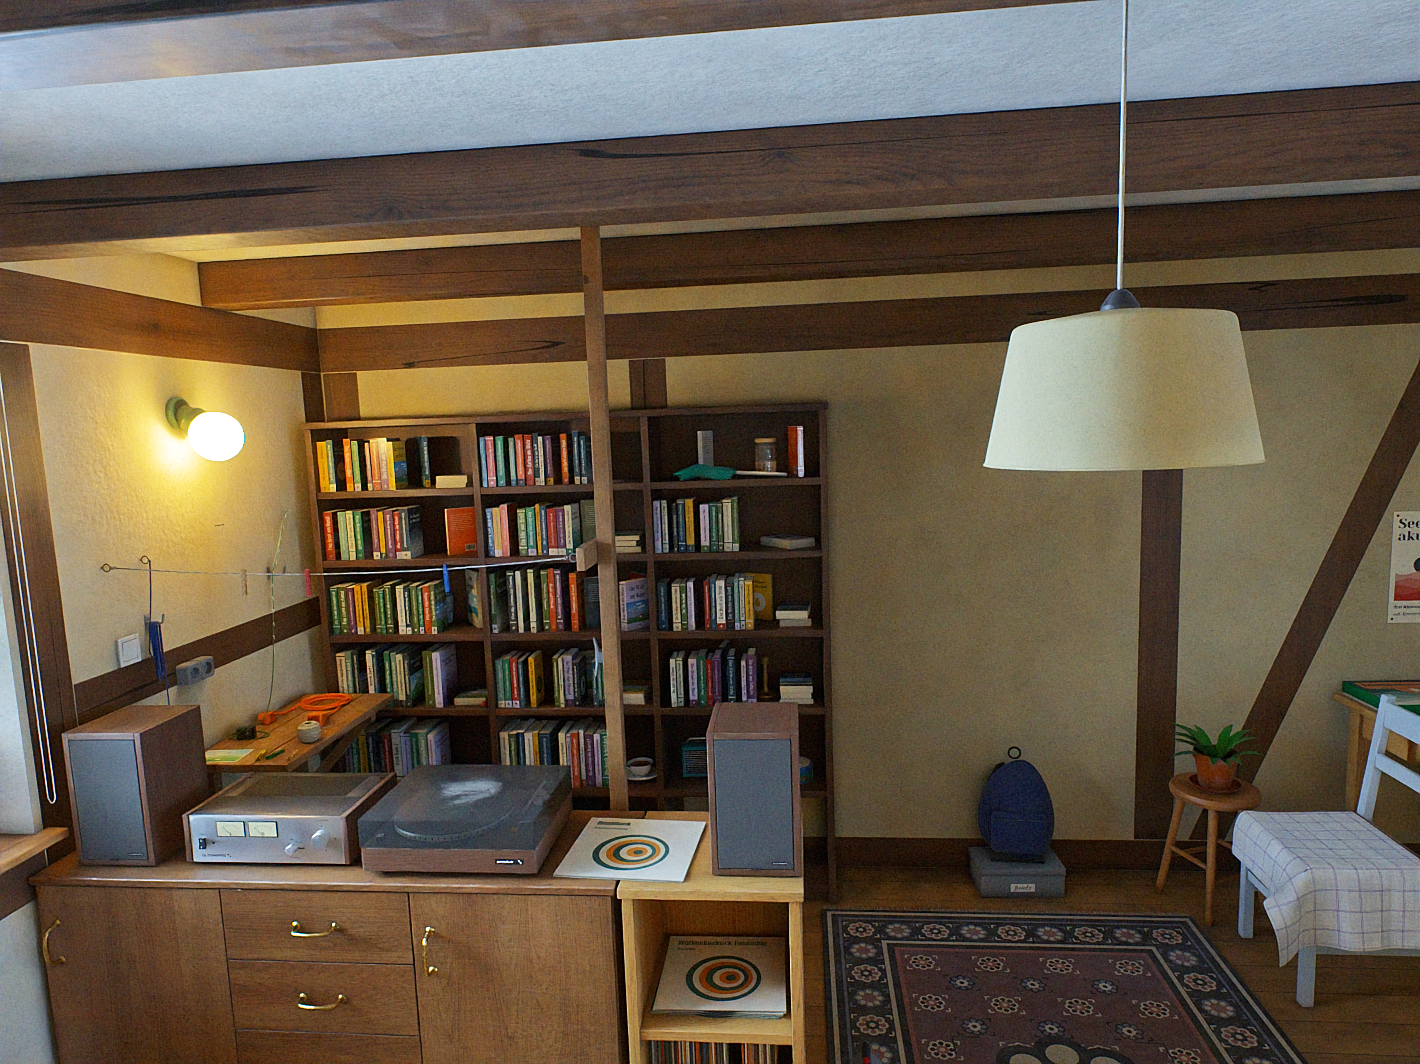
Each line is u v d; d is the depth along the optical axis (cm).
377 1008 220.1
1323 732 348.4
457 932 215.3
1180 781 337.5
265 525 329.8
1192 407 102.5
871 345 347.0
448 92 156.9
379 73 147.6
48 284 236.3
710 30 103.7
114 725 230.5
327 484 348.3
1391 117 170.0
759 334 350.7
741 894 205.9
